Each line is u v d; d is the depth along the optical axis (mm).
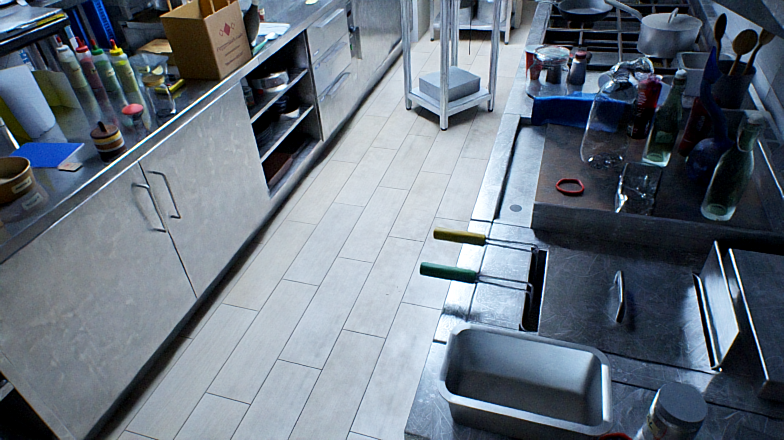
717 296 998
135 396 2011
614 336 1004
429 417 895
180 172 1983
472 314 1070
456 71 3681
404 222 2762
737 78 1519
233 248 2405
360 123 3678
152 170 1843
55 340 1570
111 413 1944
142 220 1832
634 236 1204
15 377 1365
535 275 1267
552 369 908
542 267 1245
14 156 1613
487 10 4658
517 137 1683
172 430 1889
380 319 2241
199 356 2142
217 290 2438
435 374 962
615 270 1142
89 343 1692
